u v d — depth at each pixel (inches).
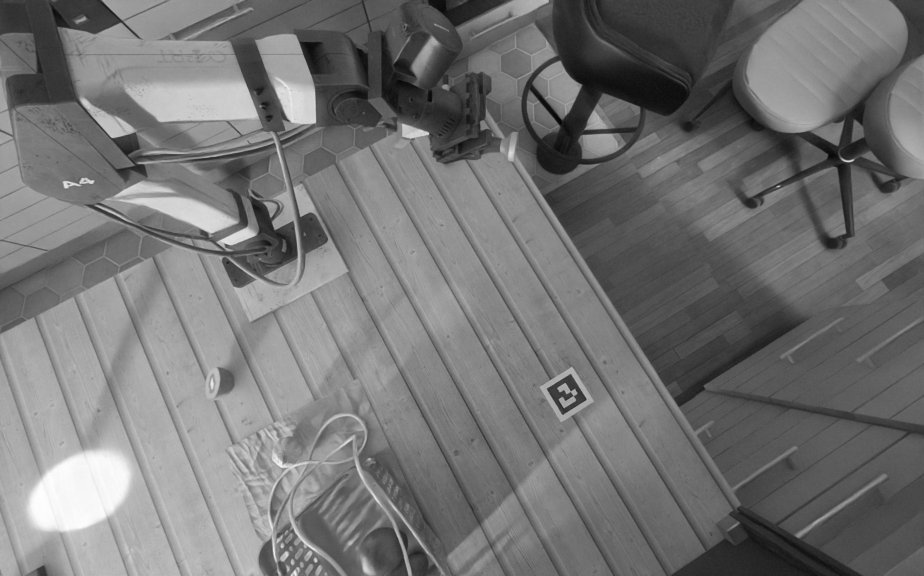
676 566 23.75
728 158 61.49
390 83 14.37
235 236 20.47
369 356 26.11
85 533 24.12
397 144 20.65
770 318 56.77
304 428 25.22
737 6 66.76
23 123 9.65
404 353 26.15
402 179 28.49
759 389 42.72
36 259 55.71
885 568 19.36
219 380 24.10
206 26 37.34
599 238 59.06
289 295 26.48
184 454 24.97
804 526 23.77
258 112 12.93
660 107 33.03
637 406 25.50
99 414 25.43
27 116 9.53
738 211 59.84
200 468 24.81
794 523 25.92
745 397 44.00
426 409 25.48
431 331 26.42
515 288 26.97
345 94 13.60
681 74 30.29
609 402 25.55
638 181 60.78
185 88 11.35
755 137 62.17
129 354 26.15
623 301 57.26
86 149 11.10
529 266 27.26
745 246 58.80
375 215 27.97
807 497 27.26
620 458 24.90
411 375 25.88
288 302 26.48
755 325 56.58
